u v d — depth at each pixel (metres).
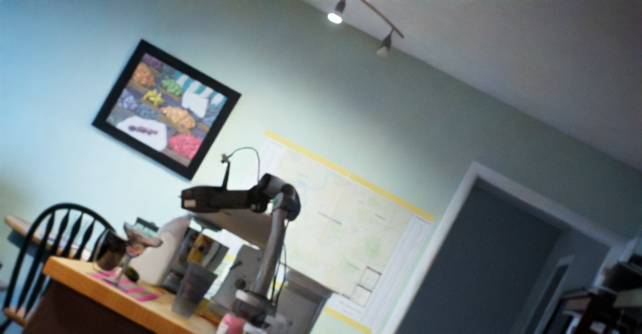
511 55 6.153
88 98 7.440
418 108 7.342
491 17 5.664
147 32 7.462
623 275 5.109
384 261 7.264
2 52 7.491
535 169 7.275
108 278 3.781
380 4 6.514
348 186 7.316
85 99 7.440
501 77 6.728
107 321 3.566
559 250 10.890
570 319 7.903
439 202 7.283
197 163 7.343
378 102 7.356
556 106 6.735
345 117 7.357
